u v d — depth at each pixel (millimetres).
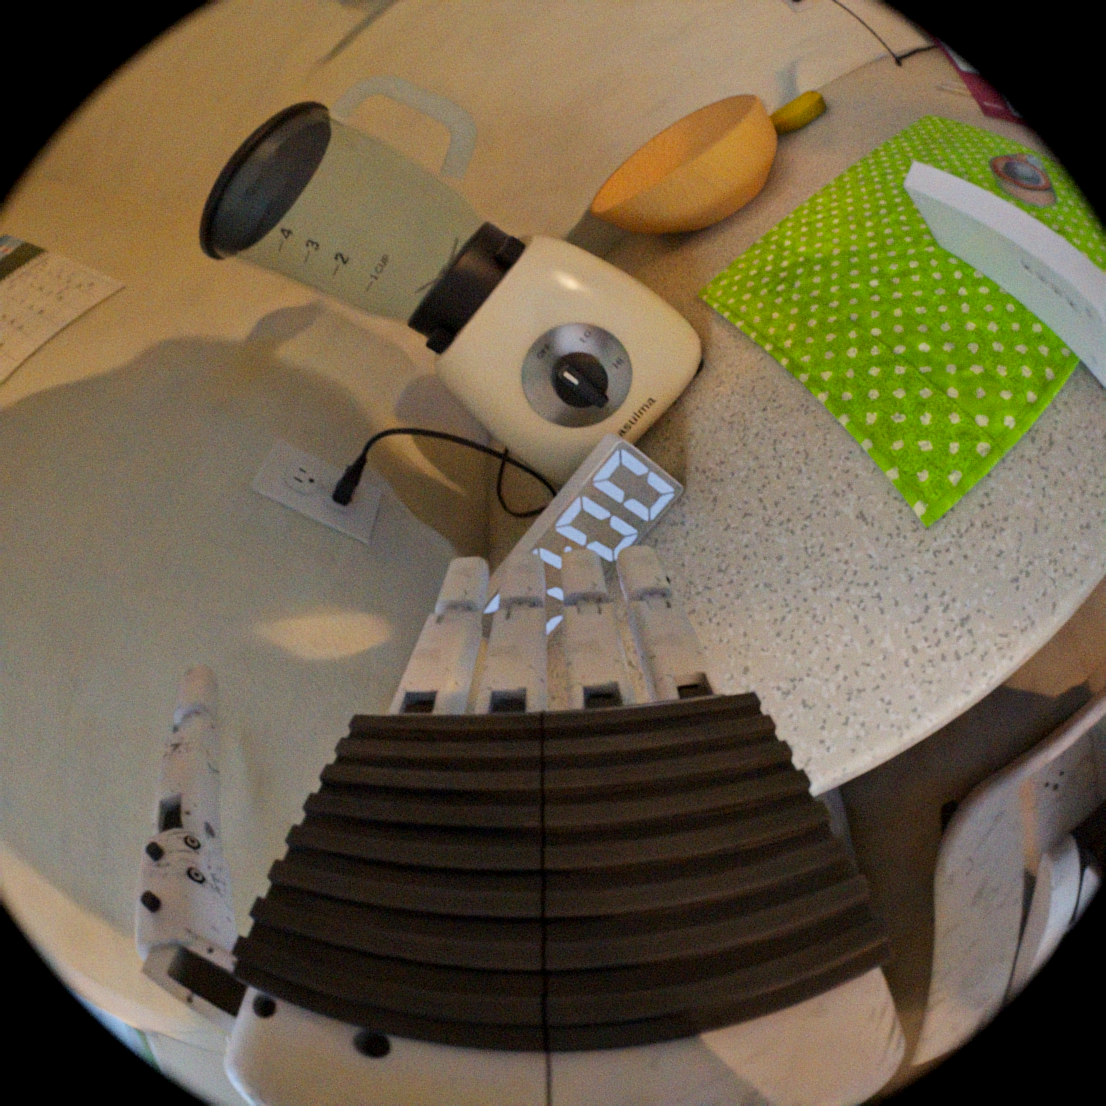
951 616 122
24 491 139
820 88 289
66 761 107
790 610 188
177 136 256
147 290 296
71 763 110
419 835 50
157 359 281
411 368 586
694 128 371
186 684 108
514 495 462
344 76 296
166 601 212
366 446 330
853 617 161
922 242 158
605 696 107
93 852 90
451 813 53
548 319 263
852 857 629
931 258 152
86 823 98
